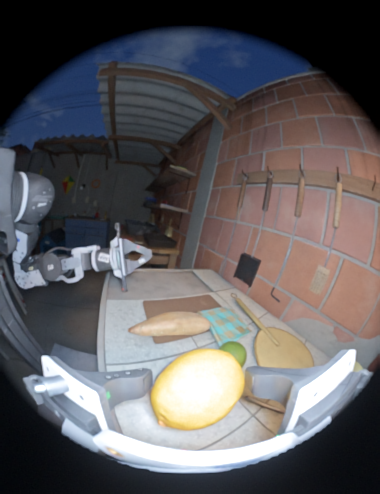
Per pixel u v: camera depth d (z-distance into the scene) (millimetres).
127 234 1312
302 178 255
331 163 169
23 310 392
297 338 231
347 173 124
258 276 479
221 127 678
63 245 1671
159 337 232
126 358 160
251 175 482
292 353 183
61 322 689
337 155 133
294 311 310
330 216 220
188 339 247
